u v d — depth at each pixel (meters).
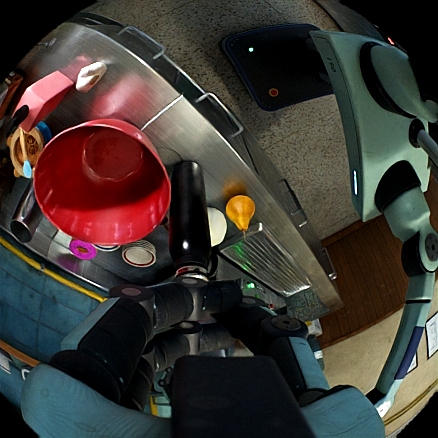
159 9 0.579
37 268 0.530
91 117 0.373
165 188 0.412
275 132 1.385
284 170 1.642
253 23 0.739
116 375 0.053
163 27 0.720
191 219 0.391
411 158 0.357
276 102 0.974
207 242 0.382
